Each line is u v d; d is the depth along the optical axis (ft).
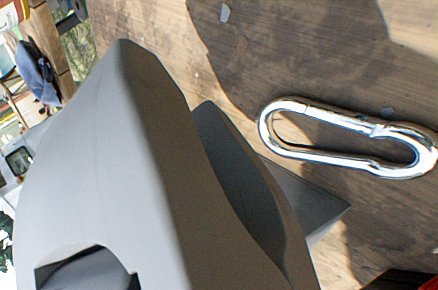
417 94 0.409
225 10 0.600
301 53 0.517
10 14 1.756
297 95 0.569
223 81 0.720
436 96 0.393
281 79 0.580
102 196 0.209
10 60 17.632
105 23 1.072
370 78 0.448
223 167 0.328
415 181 0.474
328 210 0.612
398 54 0.403
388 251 0.590
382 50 0.416
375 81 0.444
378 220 0.570
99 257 0.252
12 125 21.492
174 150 0.193
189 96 0.877
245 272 0.188
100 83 0.262
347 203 0.608
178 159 0.191
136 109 0.195
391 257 0.592
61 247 0.266
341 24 0.441
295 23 0.497
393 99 0.437
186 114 0.243
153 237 0.166
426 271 0.544
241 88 0.683
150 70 0.262
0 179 8.279
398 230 0.546
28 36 2.239
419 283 0.532
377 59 0.427
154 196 0.167
